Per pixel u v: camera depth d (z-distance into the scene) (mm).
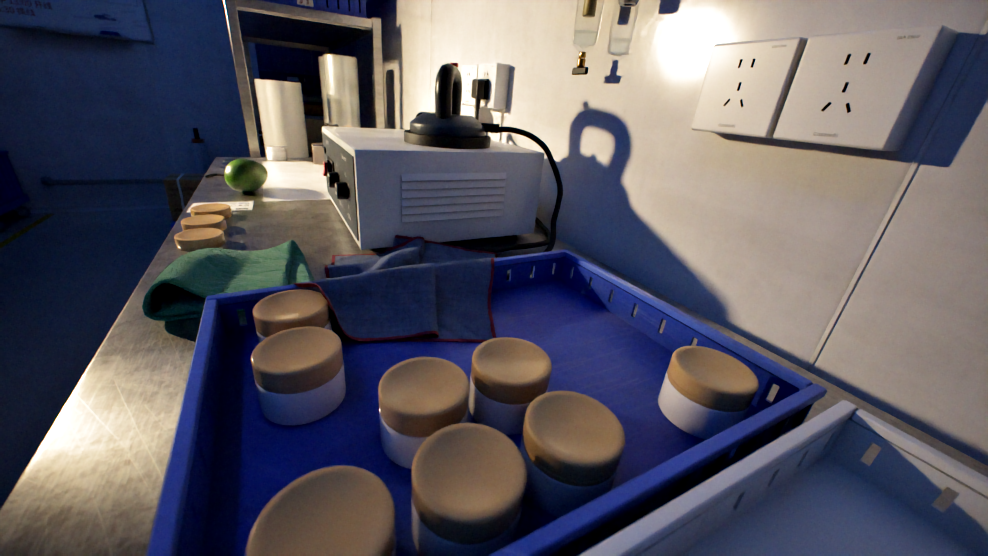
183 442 198
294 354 264
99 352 328
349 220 598
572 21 632
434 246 585
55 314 1651
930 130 305
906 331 333
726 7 425
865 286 353
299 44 2229
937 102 301
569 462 201
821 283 382
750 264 438
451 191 579
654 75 513
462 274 435
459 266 435
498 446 206
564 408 236
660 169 524
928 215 313
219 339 313
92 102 2684
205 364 255
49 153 2686
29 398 1226
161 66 2770
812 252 385
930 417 327
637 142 551
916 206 318
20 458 1038
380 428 248
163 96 2838
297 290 346
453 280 430
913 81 287
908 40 287
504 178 609
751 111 386
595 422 228
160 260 499
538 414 230
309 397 258
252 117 1273
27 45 2451
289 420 261
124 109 2771
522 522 215
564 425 224
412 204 557
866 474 259
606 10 569
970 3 281
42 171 2705
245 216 688
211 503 212
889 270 338
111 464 236
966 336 304
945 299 311
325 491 176
